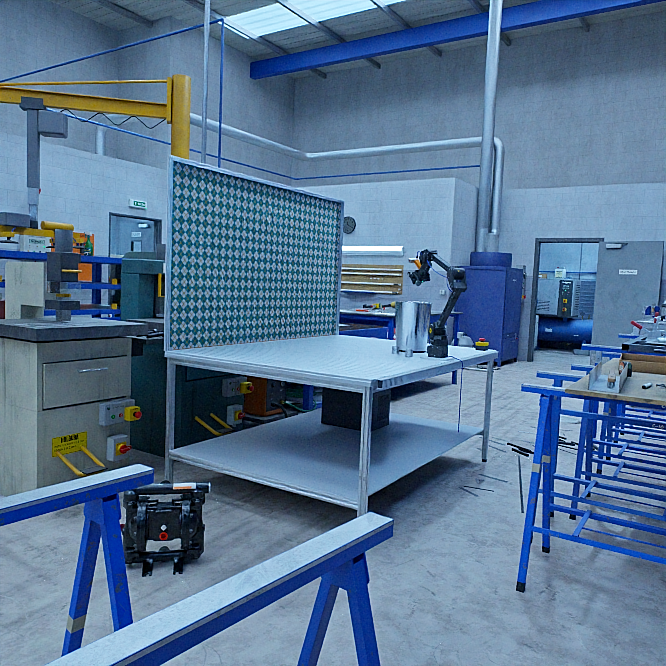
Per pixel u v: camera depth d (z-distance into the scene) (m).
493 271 9.280
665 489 2.992
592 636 2.102
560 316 11.985
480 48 13.325
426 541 2.827
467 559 2.658
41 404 2.982
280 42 13.666
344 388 2.702
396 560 2.619
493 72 9.850
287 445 3.537
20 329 2.920
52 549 2.585
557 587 2.440
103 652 0.631
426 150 10.741
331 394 4.067
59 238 3.204
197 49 13.181
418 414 5.618
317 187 10.688
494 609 2.252
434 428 4.117
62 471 3.108
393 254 9.829
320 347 3.816
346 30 12.866
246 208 3.782
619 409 4.828
